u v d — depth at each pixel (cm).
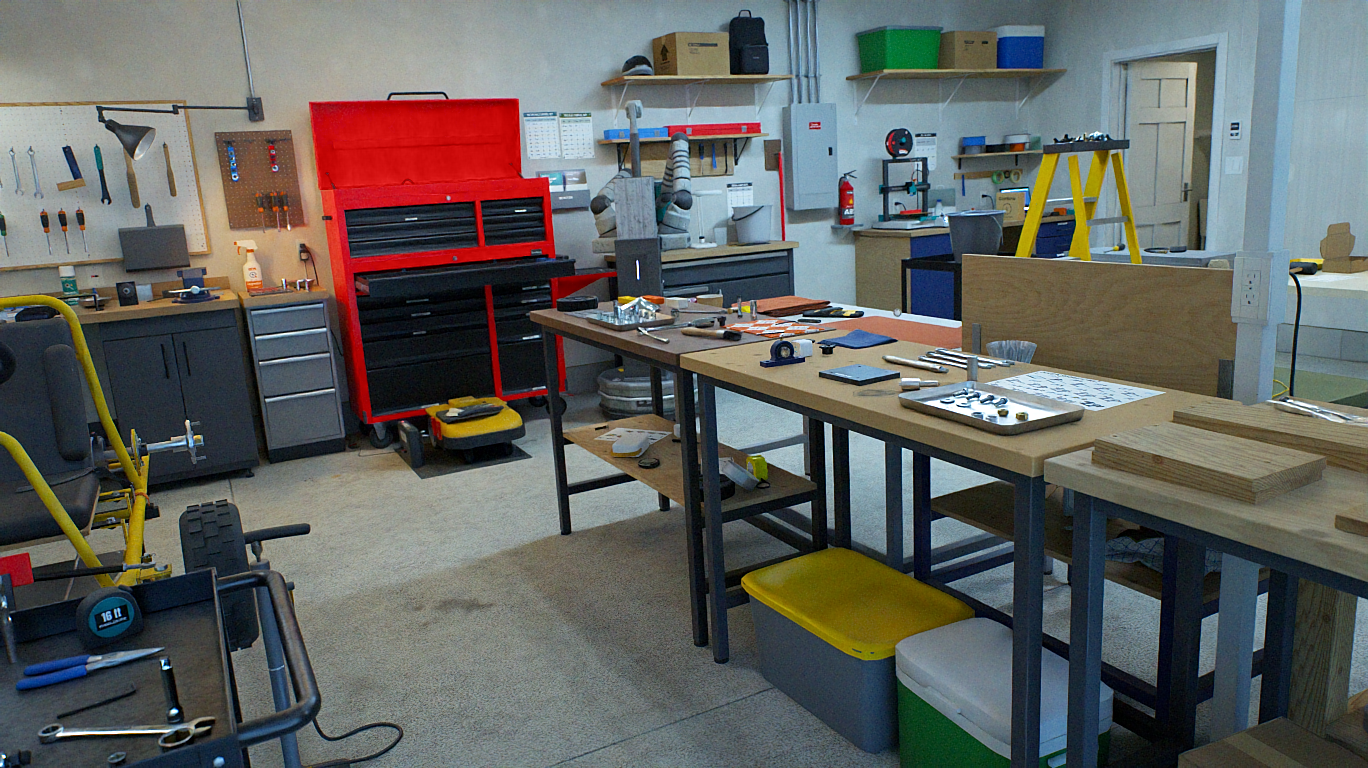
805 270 697.2
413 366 519.7
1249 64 614.3
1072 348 237.5
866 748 226.3
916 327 332.4
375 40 534.5
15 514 193.7
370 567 358.5
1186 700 188.9
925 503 268.6
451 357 572.3
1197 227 900.3
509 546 370.8
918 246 662.5
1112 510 143.7
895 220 698.8
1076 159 416.4
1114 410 175.6
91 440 246.3
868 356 239.0
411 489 449.7
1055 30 740.3
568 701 257.3
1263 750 153.1
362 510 424.0
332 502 437.7
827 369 226.6
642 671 270.6
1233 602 192.7
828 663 231.1
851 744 230.4
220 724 104.1
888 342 255.0
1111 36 698.4
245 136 509.5
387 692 267.8
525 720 249.5
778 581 256.1
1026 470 153.4
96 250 486.1
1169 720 193.0
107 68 477.9
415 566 356.8
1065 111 743.6
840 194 691.6
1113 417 171.1
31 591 183.4
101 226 485.4
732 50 624.1
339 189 487.4
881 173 715.4
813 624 230.2
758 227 633.7
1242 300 180.9
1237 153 629.9
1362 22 554.0
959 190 754.2
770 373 226.1
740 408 565.3
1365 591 113.3
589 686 264.3
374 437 522.0
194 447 267.0
